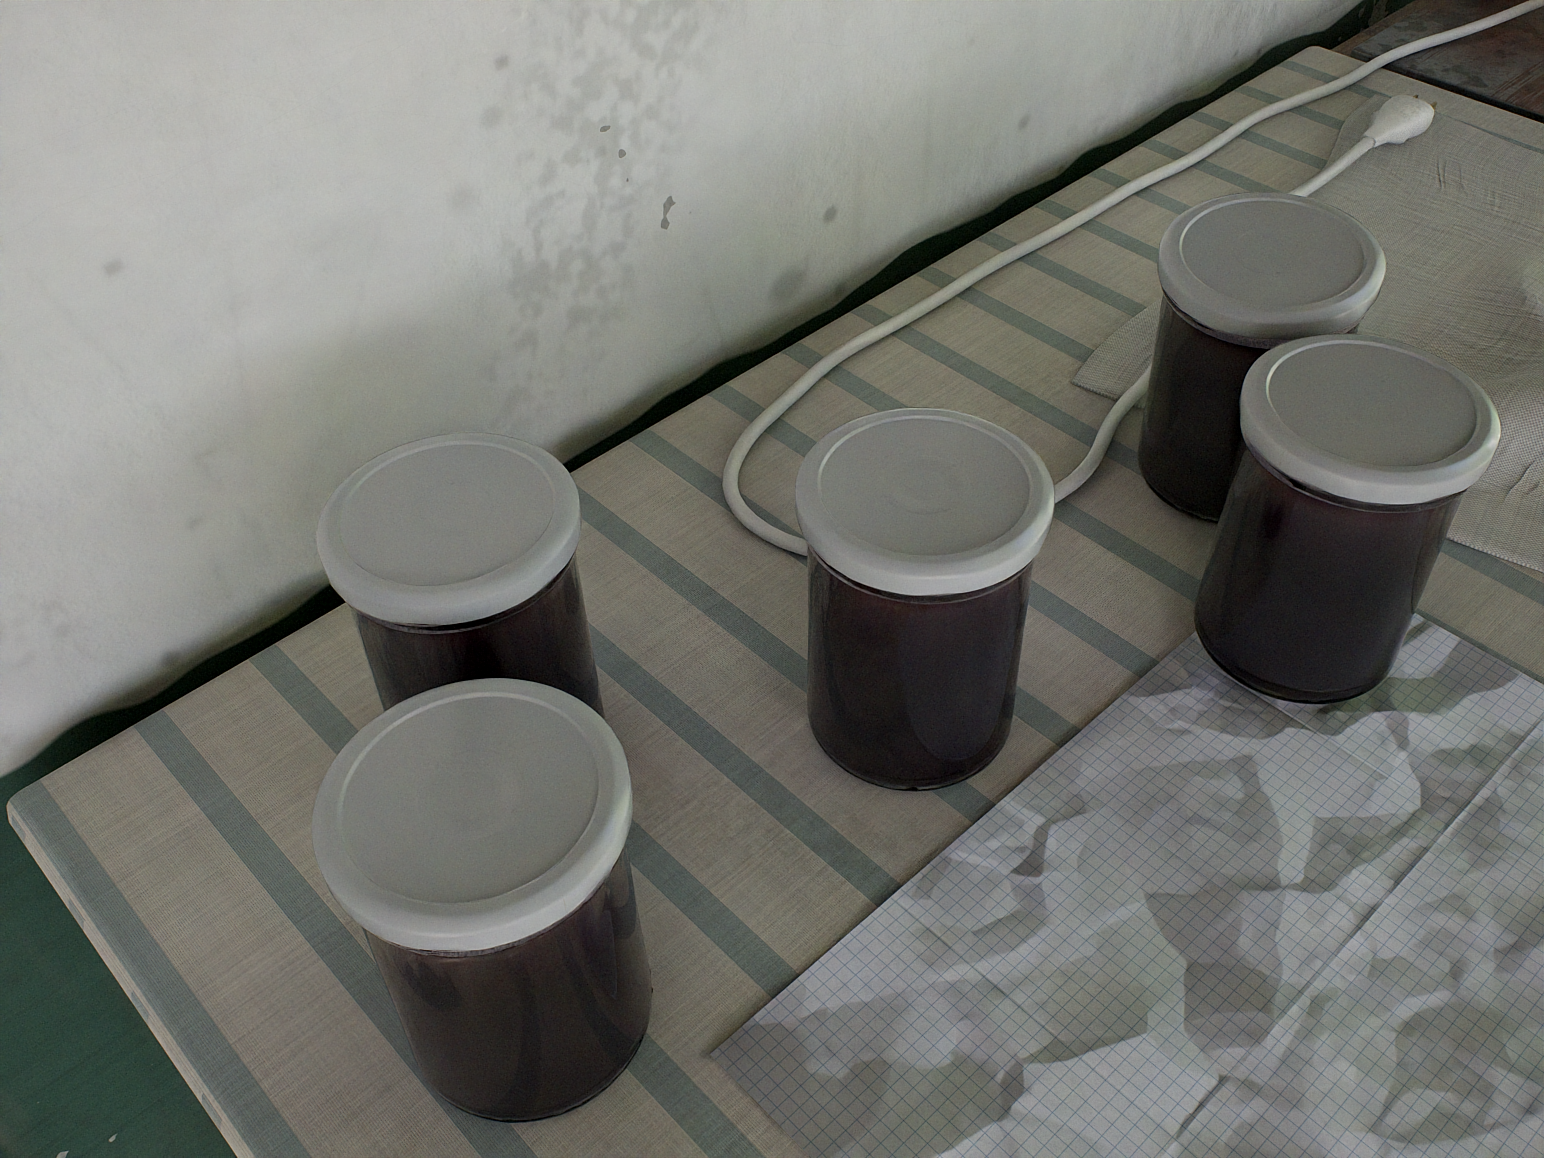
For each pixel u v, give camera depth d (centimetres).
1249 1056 45.1
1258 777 52.8
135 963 48.5
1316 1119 43.6
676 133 64.2
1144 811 51.9
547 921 36.3
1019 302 75.2
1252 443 49.3
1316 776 52.8
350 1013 47.0
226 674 57.9
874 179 75.8
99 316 49.8
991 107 79.7
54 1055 66.5
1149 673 56.6
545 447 68.7
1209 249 56.4
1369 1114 43.7
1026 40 78.8
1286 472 48.1
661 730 55.2
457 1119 44.3
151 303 50.9
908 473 47.4
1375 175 83.4
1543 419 64.3
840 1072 45.0
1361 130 87.2
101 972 65.9
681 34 61.5
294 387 56.9
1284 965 47.3
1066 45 81.7
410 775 38.9
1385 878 49.6
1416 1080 44.4
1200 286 54.8
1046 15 79.0
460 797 38.4
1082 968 47.4
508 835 37.4
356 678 57.5
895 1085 44.7
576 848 37.0
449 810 38.1
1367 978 46.9
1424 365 50.7
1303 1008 46.2
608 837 37.3
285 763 54.5
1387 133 84.4
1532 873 49.6
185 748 55.1
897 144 75.6
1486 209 80.5
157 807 53.1
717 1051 45.6
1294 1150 43.0
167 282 50.9
